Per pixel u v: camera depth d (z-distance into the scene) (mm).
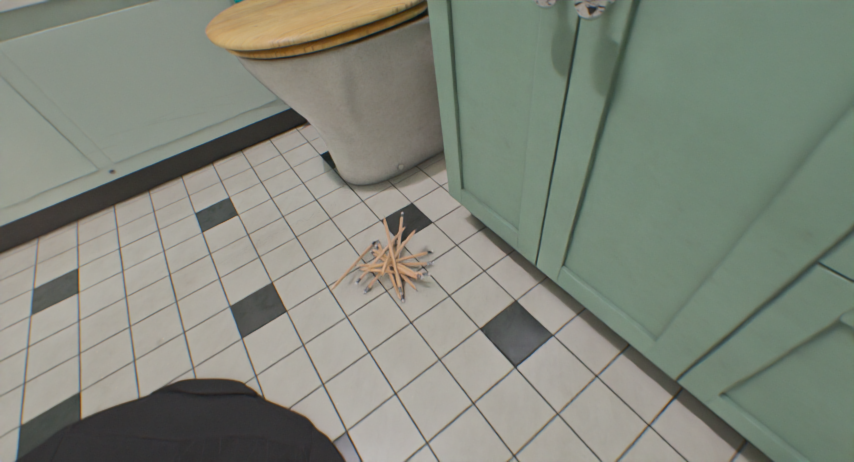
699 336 443
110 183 1077
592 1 306
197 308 821
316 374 690
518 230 681
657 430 573
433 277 812
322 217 981
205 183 1141
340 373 687
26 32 797
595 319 708
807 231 293
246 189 1100
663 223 410
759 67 270
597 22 344
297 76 713
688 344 465
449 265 830
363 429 618
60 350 784
